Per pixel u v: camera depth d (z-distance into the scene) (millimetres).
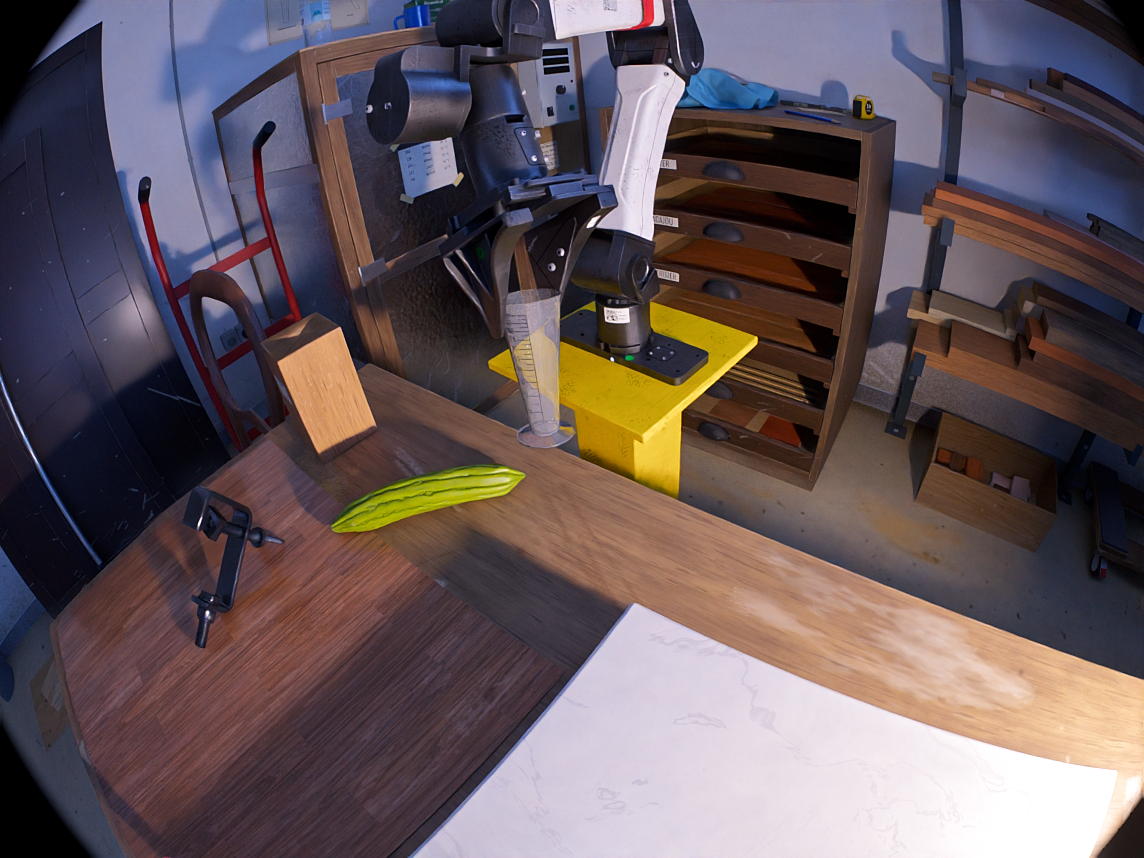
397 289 1380
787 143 1380
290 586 417
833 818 210
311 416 520
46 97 593
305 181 1117
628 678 305
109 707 279
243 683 333
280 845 225
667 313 700
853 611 362
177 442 1474
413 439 577
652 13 409
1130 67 448
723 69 1368
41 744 609
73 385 1055
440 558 443
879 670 318
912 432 1600
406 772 287
